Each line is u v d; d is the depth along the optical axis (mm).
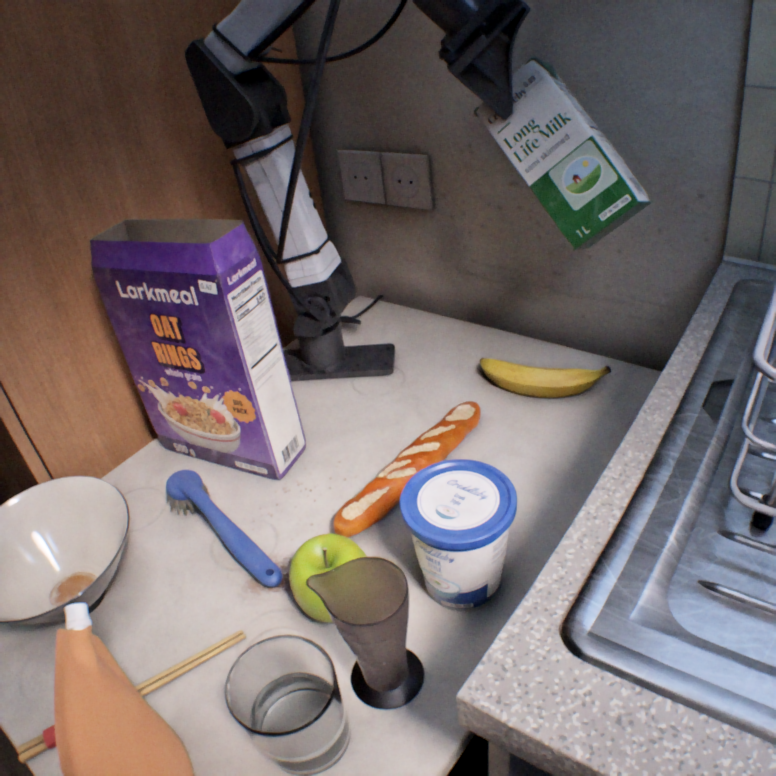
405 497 511
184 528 663
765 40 525
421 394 817
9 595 549
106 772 299
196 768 437
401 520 640
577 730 279
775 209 607
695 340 545
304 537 635
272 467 698
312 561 528
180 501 672
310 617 552
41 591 584
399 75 817
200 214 822
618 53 631
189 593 587
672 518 379
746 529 369
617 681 298
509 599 543
